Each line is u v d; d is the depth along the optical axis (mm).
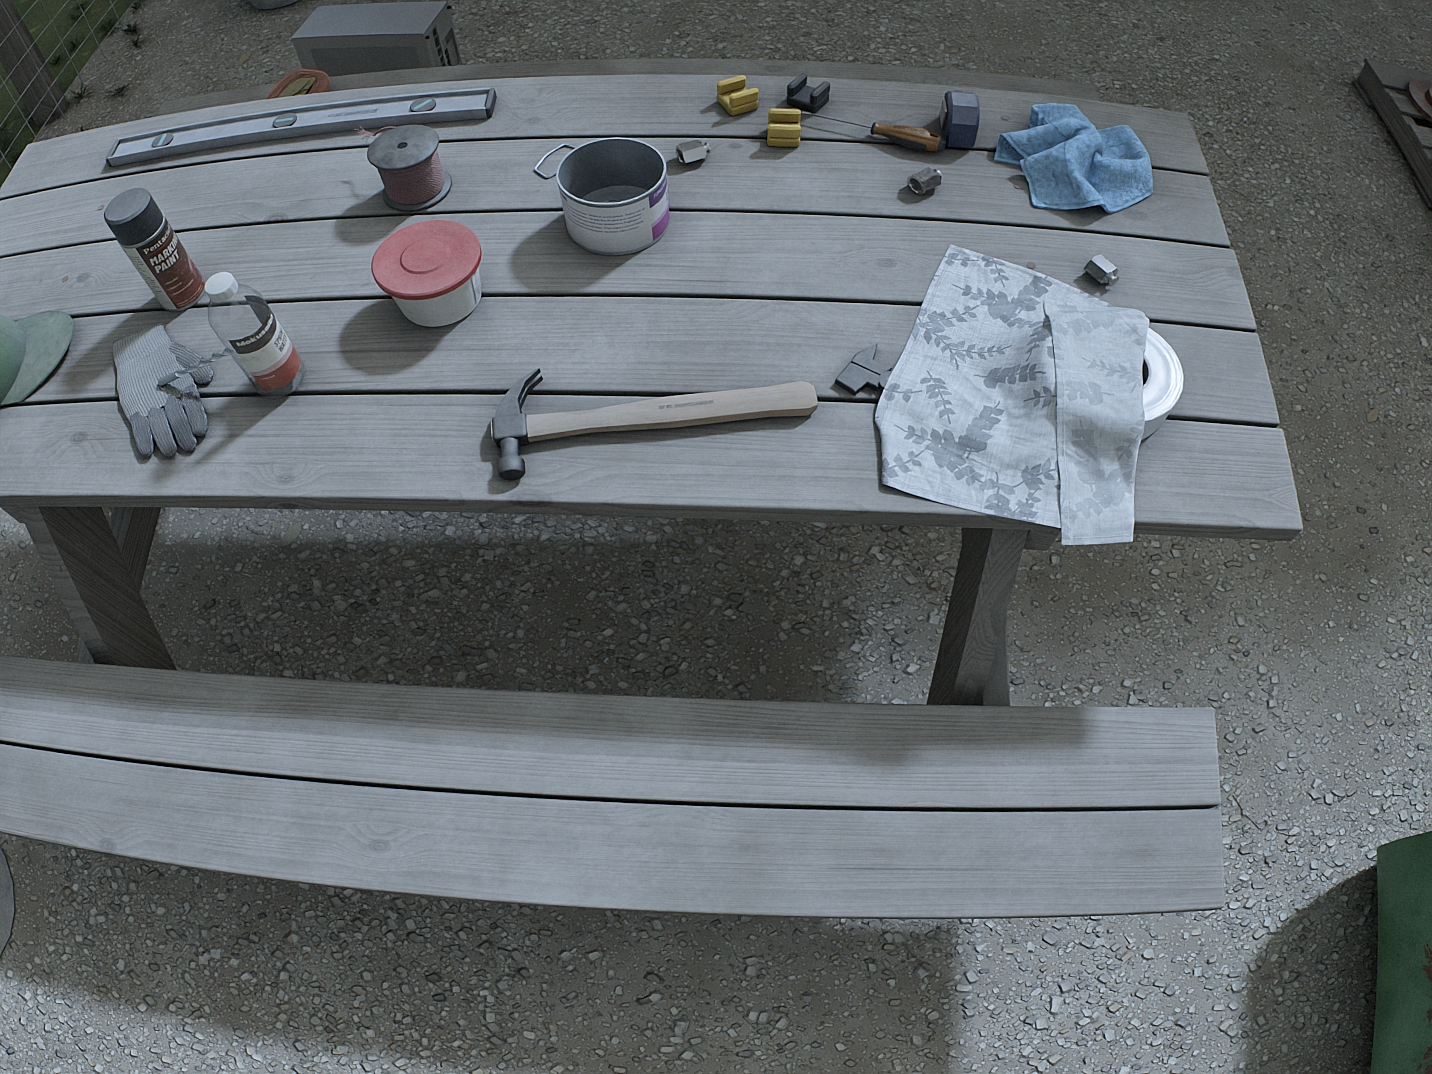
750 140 1350
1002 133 1363
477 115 1367
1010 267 1263
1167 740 1344
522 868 1282
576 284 1251
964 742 1346
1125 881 1271
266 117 1378
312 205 1316
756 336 1220
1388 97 2384
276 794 1314
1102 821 1303
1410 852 1435
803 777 1329
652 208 1214
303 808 1307
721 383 1194
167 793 1310
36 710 1351
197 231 1306
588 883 1276
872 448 1162
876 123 1333
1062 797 1316
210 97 1862
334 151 1358
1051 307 1233
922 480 1142
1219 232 1299
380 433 1172
